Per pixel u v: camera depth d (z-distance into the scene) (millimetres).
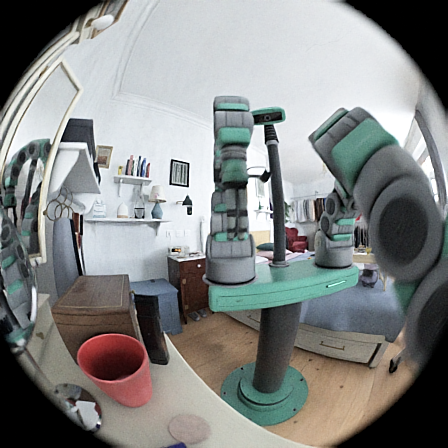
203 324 1348
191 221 1875
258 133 2380
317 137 173
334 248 441
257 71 1080
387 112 888
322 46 515
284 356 428
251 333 1172
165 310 1115
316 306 779
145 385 97
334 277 384
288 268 515
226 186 283
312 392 382
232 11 344
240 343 1036
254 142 2700
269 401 353
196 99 1545
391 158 61
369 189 86
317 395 342
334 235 437
